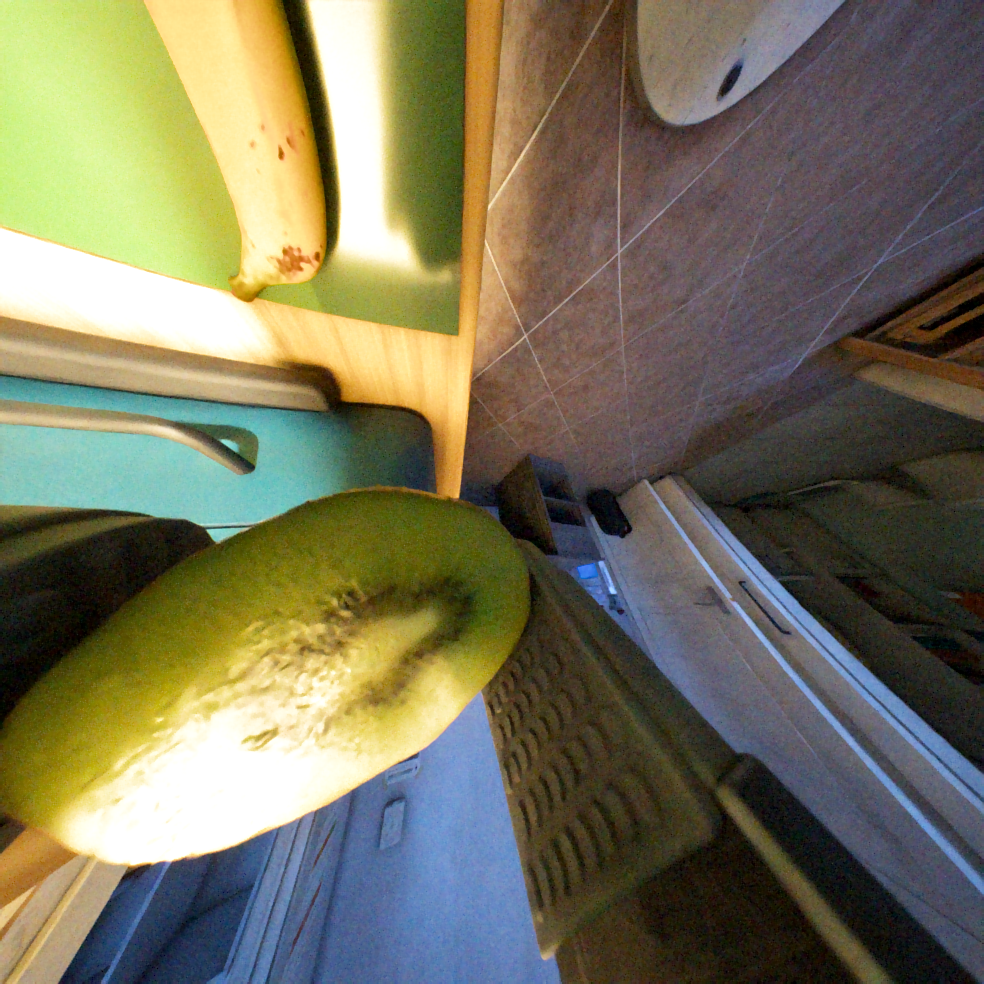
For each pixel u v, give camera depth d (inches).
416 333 5.98
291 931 36.58
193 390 5.89
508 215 23.64
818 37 20.93
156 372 5.56
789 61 21.22
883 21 21.29
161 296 5.33
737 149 23.39
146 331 5.85
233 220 4.43
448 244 4.68
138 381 5.71
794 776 50.93
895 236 31.10
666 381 42.53
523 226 24.30
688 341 36.64
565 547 44.22
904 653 82.66
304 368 6.57
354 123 3.77
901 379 43.77
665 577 69.61
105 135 3.99
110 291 5.32
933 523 88.00
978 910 40.06
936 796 43.67
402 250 4.70
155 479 5.10
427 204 4.30
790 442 65.49
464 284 5.25
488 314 30.08
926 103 24.46
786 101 22.36
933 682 80.31
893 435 67.81
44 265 5.11
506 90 19.50
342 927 47.52
